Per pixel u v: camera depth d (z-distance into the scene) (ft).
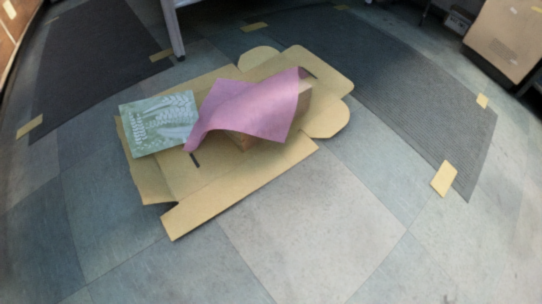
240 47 2.407
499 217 1.383
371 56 2.505
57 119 1.679
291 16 2.984
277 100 1.467
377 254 1.244
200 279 1.116
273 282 1.139
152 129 1.403
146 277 1.082
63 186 1.326
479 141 1.858
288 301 1.082
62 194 1.290
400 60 2.548
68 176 1.377
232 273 1.152
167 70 2.120
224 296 1.076
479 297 1.031
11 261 0.928
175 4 1.708
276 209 1.388
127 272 1.080
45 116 1.689
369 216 1.387
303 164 1.586
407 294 1.095
